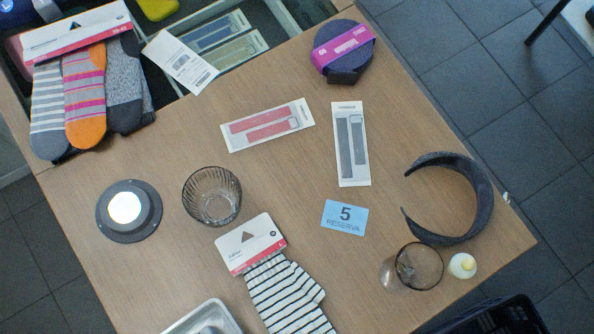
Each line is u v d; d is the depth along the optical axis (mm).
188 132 822
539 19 2004
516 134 1856
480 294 1682
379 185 811
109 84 811
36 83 805
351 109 845
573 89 1921
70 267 1646
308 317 726
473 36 1968
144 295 745
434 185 815
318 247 777
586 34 1737
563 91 1916
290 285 737
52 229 1679
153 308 740
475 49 1951
